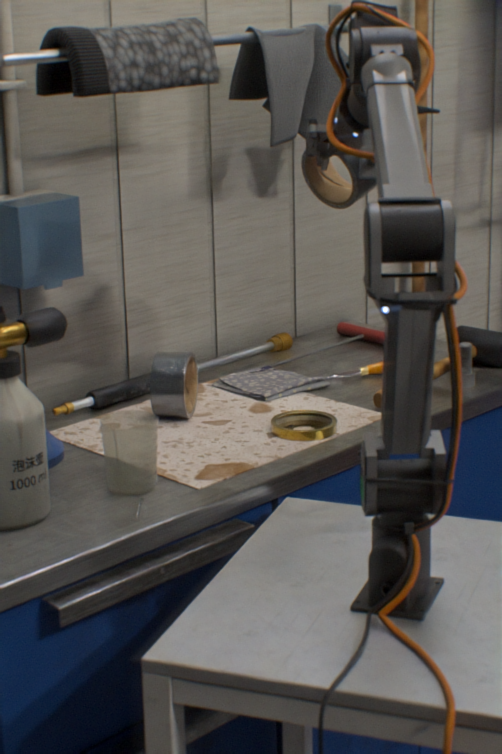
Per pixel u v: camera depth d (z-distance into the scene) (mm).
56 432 2013
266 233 2373
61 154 2037
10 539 1663
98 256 2123
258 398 2135
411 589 1511
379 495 1498
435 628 1480
